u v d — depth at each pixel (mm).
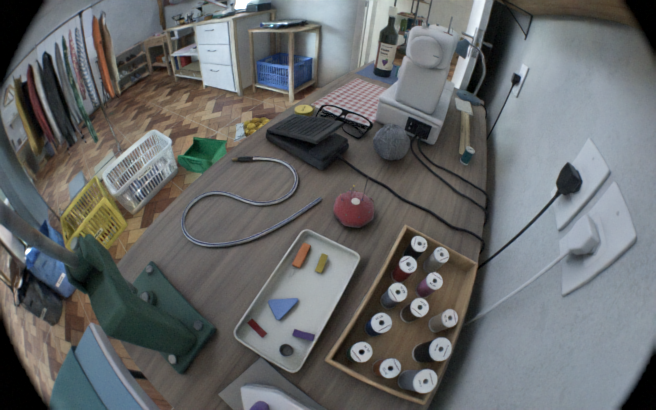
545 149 310
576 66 187
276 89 2070
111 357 188
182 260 324
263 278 326
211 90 2285
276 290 314
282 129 481
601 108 131
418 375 200
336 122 476
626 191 84
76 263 102
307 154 469
